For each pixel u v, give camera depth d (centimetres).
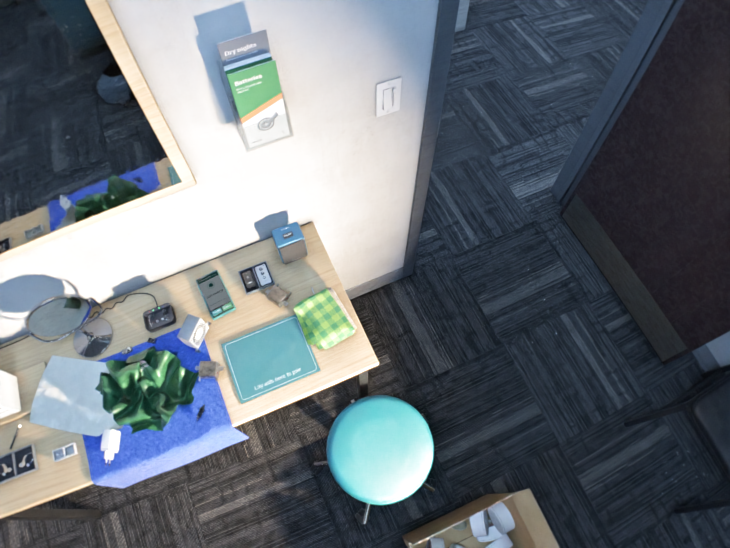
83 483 118.4
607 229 210.8
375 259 200.6
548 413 198.0
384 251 197.7
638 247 195.4
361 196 155.6
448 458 190.8
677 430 192.5
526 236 237.7
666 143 160.8
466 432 195.4
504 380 205.0
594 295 222.5
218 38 87.3
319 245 150.6
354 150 134.0
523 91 284.7
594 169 204.0
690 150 151.9
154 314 139.2
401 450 144.0
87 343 135.1
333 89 111.2
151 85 89.5
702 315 172.9
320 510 182.4
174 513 181.5
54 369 132.3
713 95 134.9
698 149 148.6
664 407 179.8
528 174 255.4
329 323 135.5
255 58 86.4
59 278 124.8
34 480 118.3
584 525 177.0
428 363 209.1
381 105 122.0
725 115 133.7
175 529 178.7
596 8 326.7
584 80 289.9
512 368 207.4
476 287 225.4
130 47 80.9
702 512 176.3
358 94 116.0
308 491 185.7
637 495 181.2
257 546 176.2
